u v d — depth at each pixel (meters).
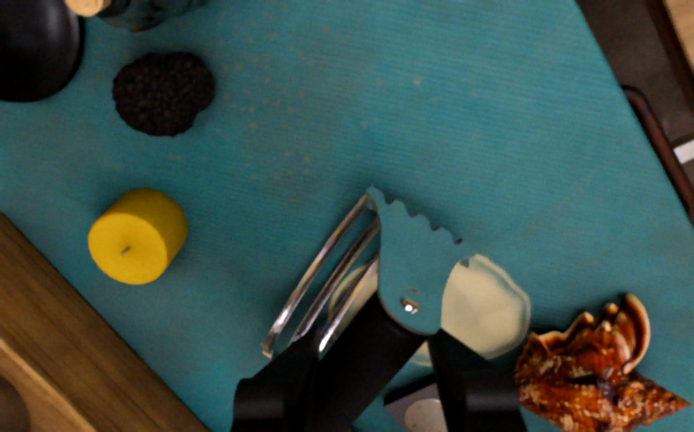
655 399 0.342
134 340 0.423
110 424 0.378
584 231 0.344
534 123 0.321
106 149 0.360
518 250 0.354
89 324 0.403
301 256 0.375
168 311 0.407
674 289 0.352
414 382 0.407
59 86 0.340
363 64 0.319
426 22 0.305
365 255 0.369
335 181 0.350
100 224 0.342
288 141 0.343
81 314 0.401
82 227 0.387
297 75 0.326
